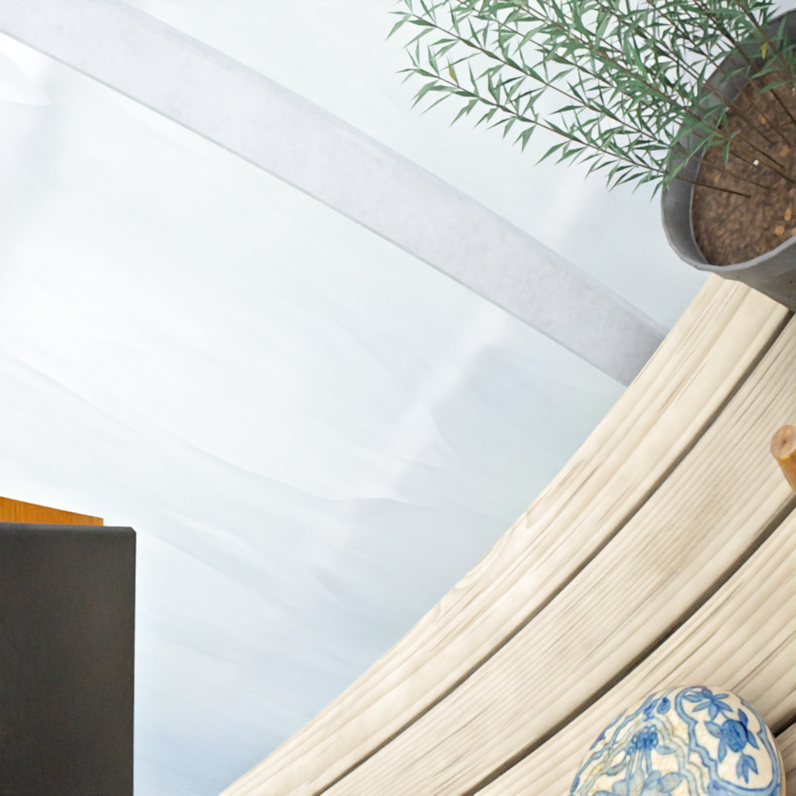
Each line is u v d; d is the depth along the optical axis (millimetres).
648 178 318
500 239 612
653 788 249
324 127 600
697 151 382
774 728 266
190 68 598
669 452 453
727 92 368
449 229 615
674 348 499
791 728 253
